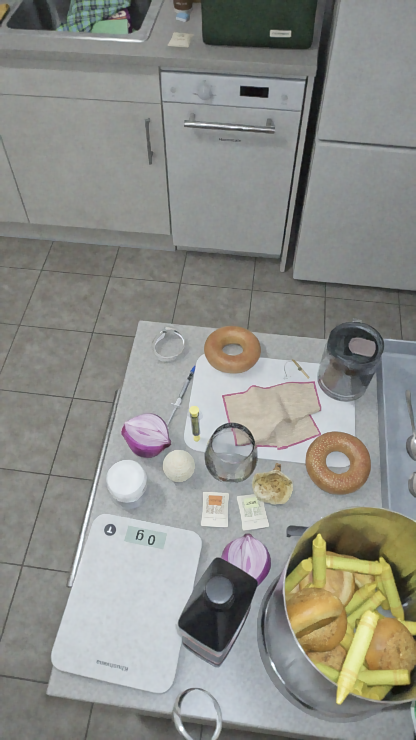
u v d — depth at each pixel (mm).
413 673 680
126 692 737
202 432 949
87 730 1464
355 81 1595
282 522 865
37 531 1765
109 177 2090
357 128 1715
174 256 2436
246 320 2236
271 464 919
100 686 741
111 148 1984
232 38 1649
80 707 1494
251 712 723
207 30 1641
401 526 647
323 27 1970
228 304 2282
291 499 886
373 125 1699
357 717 710
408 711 722
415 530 631
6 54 1701
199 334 1069
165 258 2429
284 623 584
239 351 1047
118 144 1966
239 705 728
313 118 2017
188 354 1043
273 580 817
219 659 680
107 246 2472
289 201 2129
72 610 778
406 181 1846
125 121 1888
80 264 2412
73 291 2326
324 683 555
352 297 2301
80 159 2040
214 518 860
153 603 783
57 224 2324
